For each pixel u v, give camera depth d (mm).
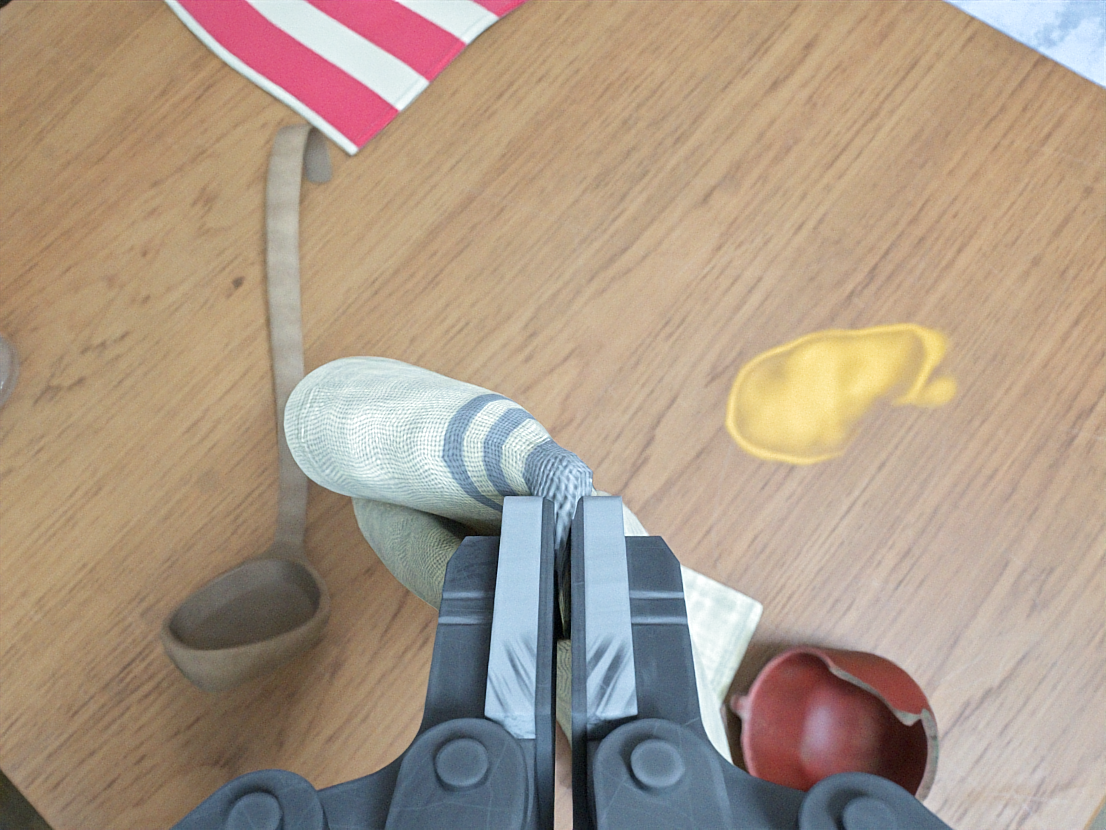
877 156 528
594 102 555
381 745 453
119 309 541
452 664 103
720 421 489
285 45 585
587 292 518
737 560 466
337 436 165
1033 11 548
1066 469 465
